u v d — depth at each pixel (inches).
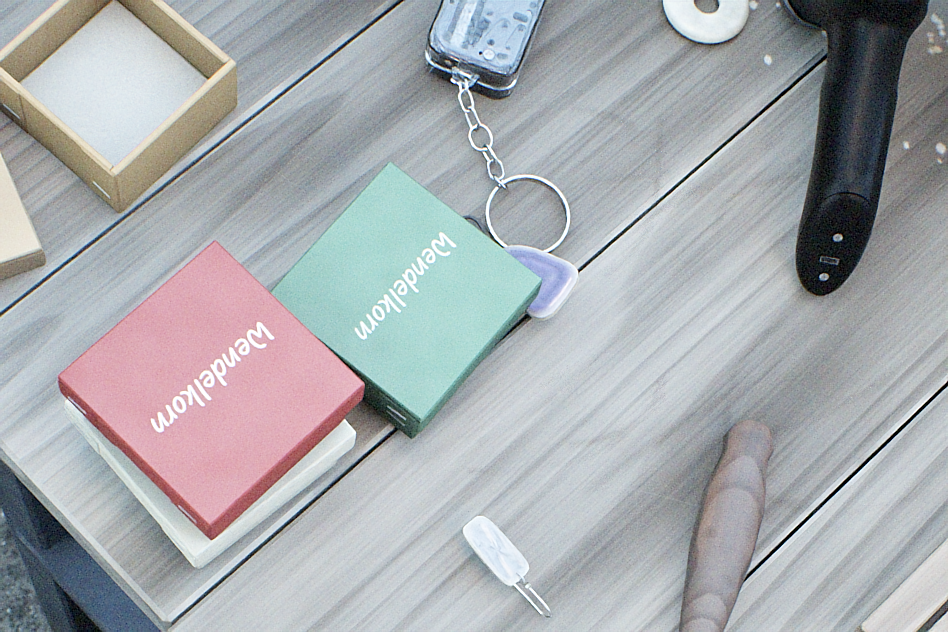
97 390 26.15
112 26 30.29
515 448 29.67
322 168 30.53
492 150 30.72
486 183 30.81
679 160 31.36
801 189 31.50
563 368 30.12
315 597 28.64
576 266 30.67
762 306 30.84
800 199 31.44
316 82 30.92
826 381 30.63
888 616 28.68
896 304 31.15
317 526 28.94
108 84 30.02
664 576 29.41
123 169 28.78
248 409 26.34
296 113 30.73
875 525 30.07
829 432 30.40
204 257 26.86
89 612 47.09
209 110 29.85
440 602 28.86
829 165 29.58
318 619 28.56
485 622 28.87
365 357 28.26
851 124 29.49
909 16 29.38
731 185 31.36
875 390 30.69
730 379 30.43
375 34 31.28
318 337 28.25
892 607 28.73
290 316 26.78
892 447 30.47
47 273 29.55
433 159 30.81
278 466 26.32
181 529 27.22
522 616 28.96
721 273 30.91
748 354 30.59
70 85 29.93
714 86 31.81
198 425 26.19
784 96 31.98
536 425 29.81
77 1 29.61
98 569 47.34
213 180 30.24
